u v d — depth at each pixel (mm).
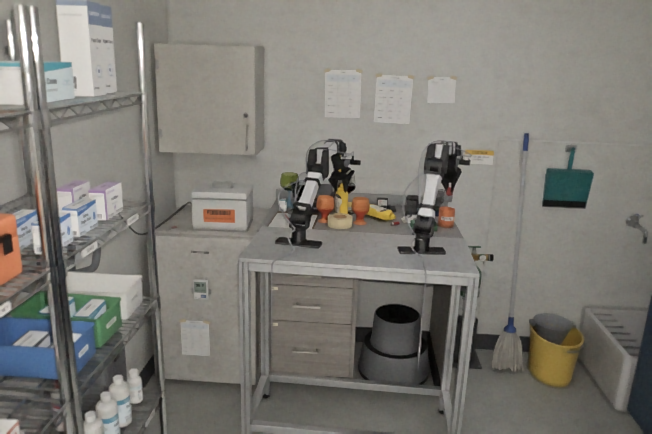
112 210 1557
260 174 3184
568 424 2689
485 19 2865
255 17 2946
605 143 2991
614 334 3258
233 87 2790
